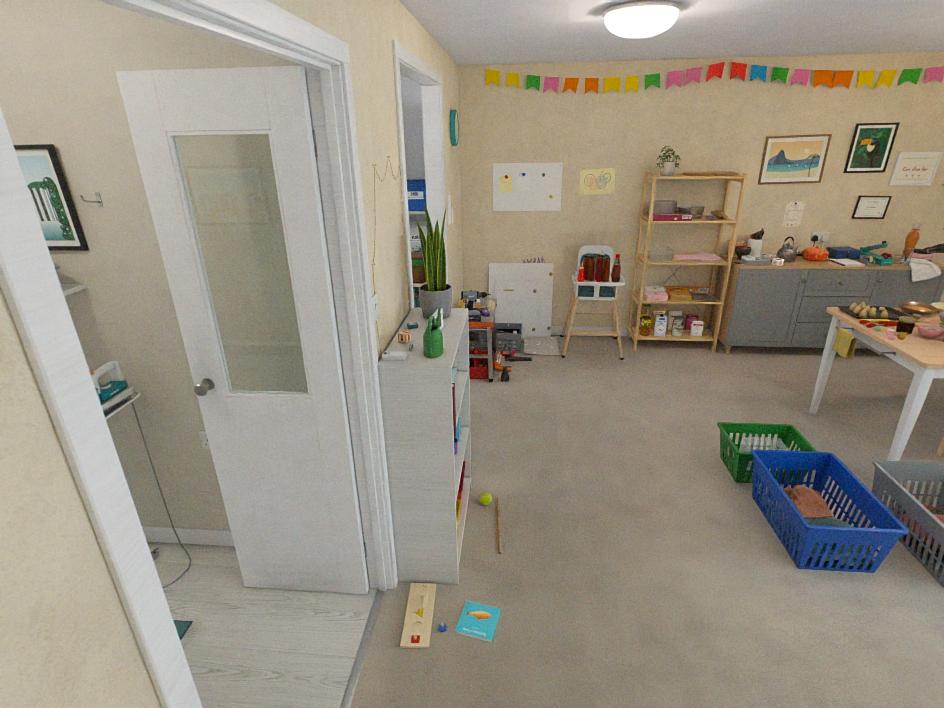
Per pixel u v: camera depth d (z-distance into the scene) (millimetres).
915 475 2579
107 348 2118
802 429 3368
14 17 1662
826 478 2657
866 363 4295
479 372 4107
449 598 2185
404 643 1983
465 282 4886
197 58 1660
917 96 3982
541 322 4892
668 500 2742
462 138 4393
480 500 2711
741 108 4120
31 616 552
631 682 1840
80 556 614
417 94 4291
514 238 4683
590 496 2783
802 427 3391
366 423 1896
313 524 2071
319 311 1705
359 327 1761
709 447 3194
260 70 1436
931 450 3127
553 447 3222
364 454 1951
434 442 1969
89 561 627
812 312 4256
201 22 864
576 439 3302
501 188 4512
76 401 587
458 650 1964
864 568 2265
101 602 646
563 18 2526
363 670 1897
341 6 1459
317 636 2029
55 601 581
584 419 3530
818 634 2002
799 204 4356
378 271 1904
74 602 606
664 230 4538
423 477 2038
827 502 2627
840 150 4173
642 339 4575
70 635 602
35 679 559
